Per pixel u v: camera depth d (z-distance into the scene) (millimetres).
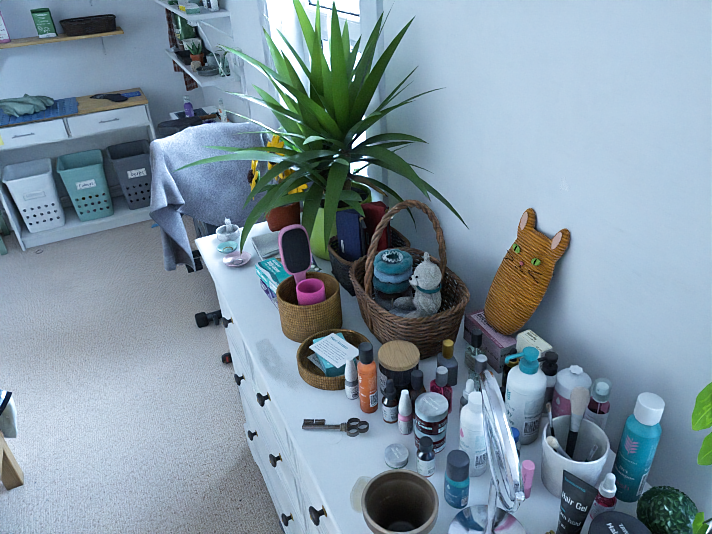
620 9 850
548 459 904
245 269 1613
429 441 951
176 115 3734
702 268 843
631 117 884
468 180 1346
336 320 1317
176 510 2057
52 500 2125
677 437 976
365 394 1086
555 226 1112
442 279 1314
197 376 2669
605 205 981
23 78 3764
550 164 1077
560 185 1068
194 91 4266
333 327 1315
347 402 1144
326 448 1047
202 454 2269
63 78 3862
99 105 3692
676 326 914
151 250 3761
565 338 1178
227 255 1655
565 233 1074
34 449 2344
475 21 1163
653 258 919
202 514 2036
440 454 1020
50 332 3040
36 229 3886
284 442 1371
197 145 2375
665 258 898
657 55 815
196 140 2372
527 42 1045
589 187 1003
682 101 800
